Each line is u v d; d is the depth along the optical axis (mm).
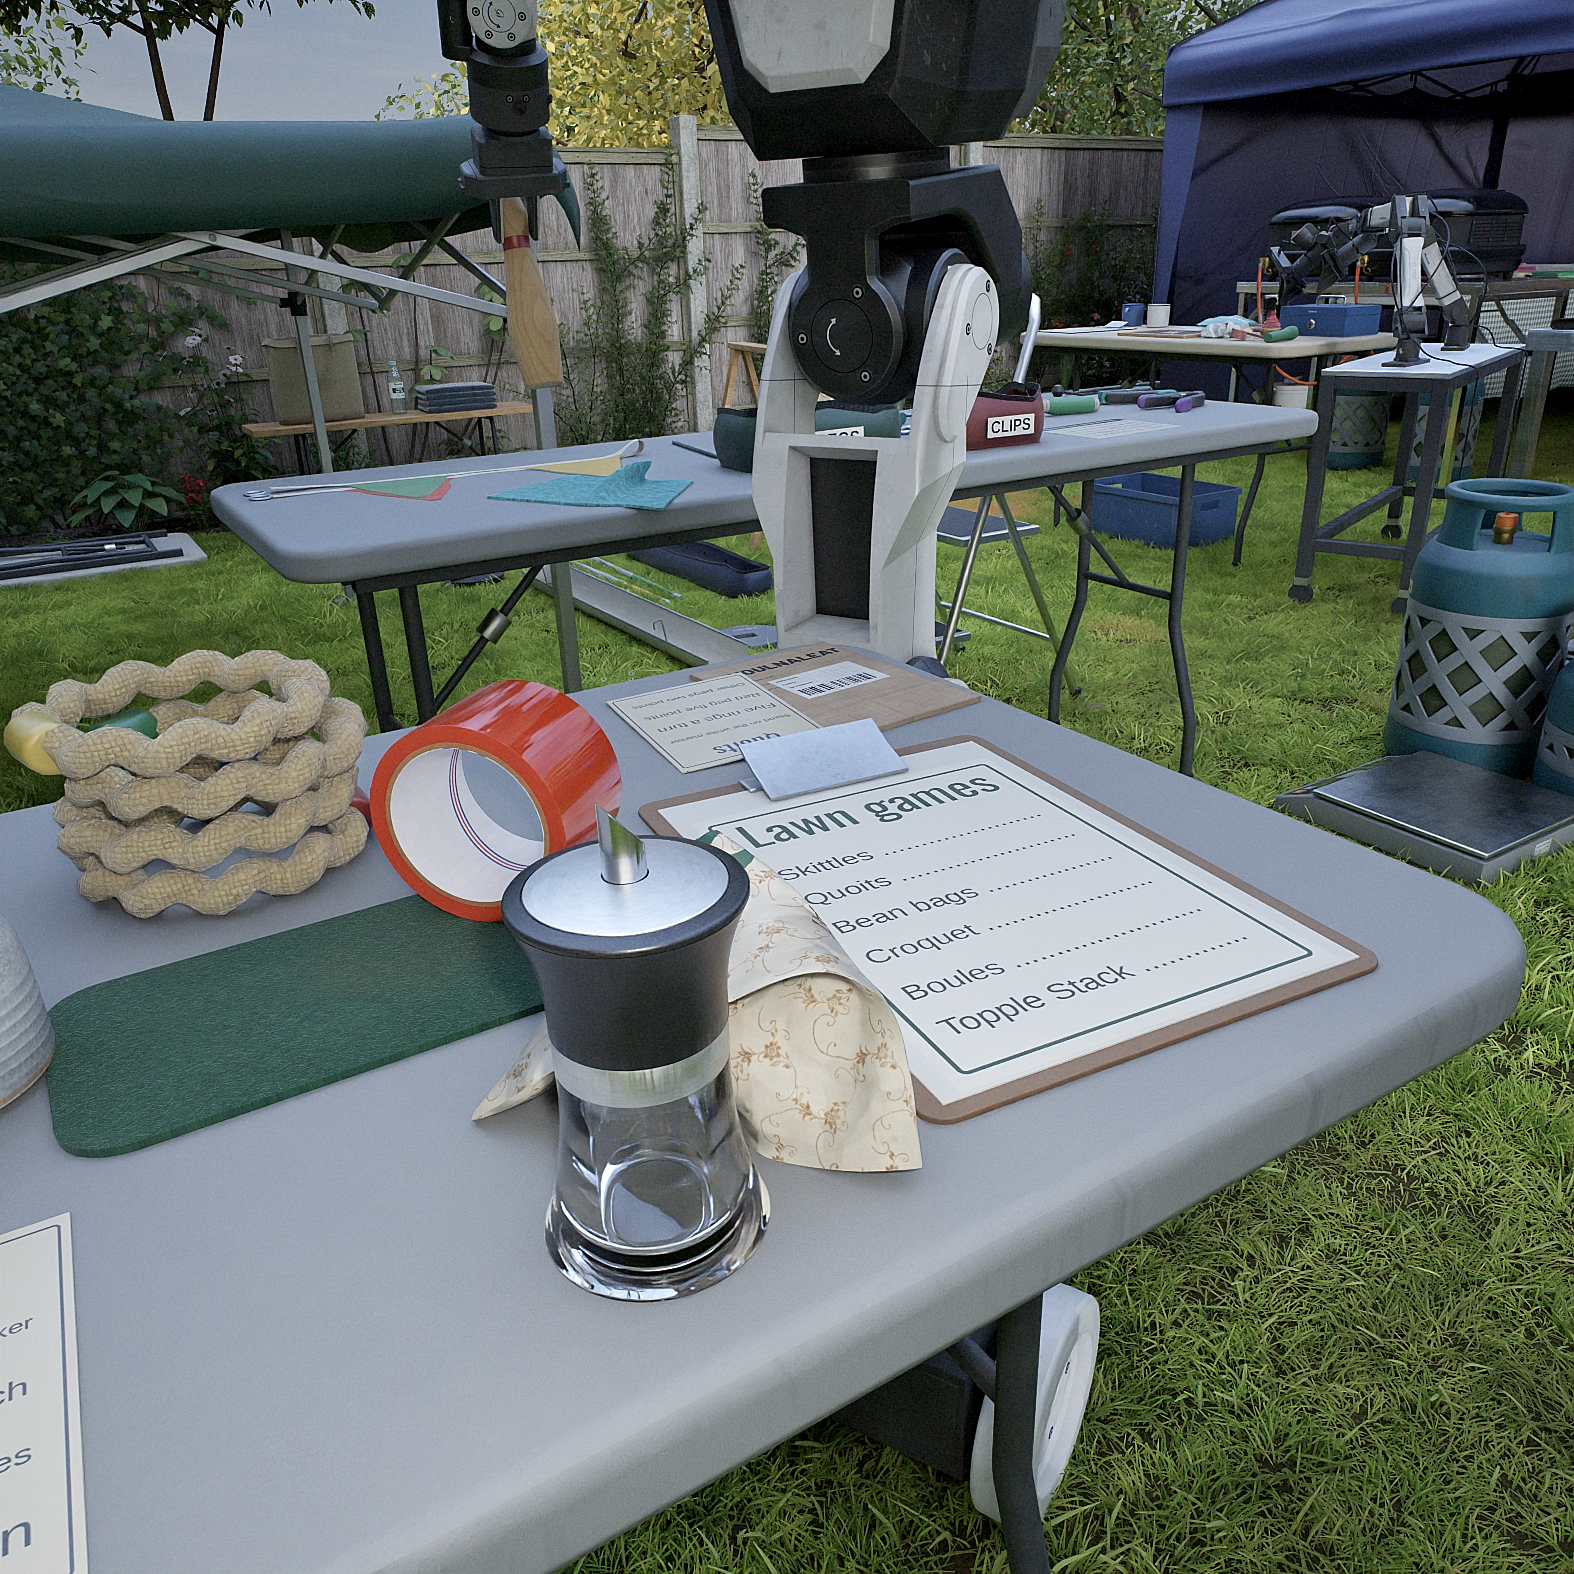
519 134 1388
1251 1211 1420
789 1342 357
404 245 5906
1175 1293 1313
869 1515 1058
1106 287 8287
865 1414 1085
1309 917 560
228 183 1900
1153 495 4461
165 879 587
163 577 4565
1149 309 4686
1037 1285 407
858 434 1828
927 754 755
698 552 4533
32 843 685
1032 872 607
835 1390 367
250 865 598
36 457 5320
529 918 336
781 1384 353
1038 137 7574
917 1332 380
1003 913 570
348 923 581
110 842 580
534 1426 330
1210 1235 1388
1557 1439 1135
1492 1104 1556
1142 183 8159
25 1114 461
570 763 561
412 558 1444
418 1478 317
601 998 334
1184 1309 1292
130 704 3168
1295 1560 1039
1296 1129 468
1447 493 2429
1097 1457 1117
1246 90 6026
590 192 6283
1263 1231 1380
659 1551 1055
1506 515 2415
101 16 5981
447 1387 343
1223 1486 1104
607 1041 342
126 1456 326
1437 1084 1598
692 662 3308
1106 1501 1077
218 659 672
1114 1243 424
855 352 981
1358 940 546
